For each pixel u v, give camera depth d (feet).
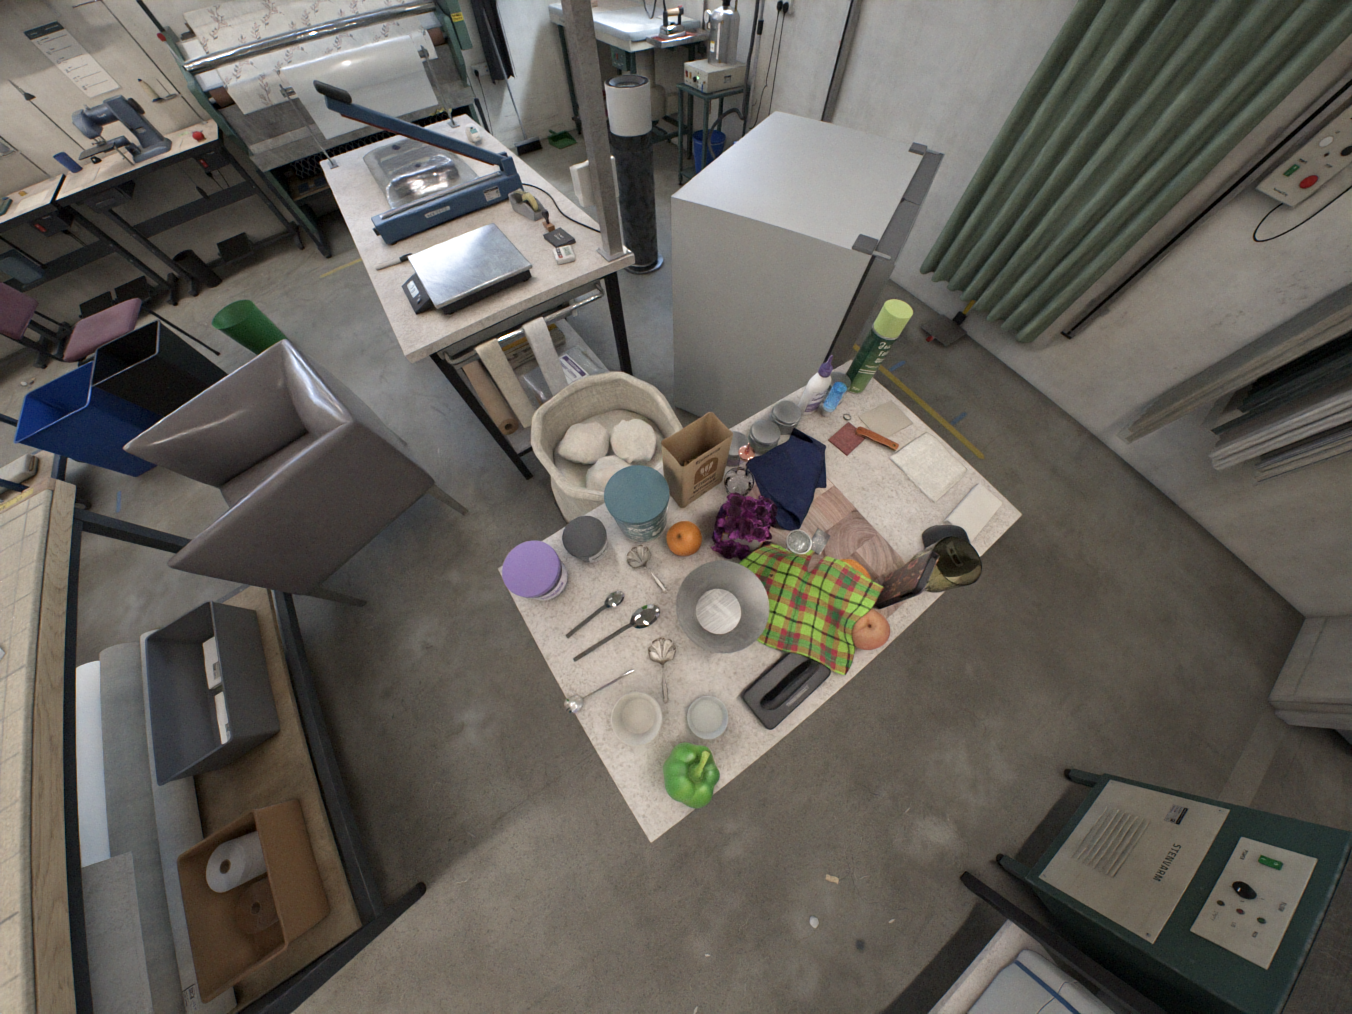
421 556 5.348
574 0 1.984
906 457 2.612
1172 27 3.096
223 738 3.595
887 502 2.497
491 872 3.836
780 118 4.166
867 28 5.580
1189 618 4.918
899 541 2.383
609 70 10.631
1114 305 5.136
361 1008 3.291
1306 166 3.089
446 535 5.482
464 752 4.331
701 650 2.123
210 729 3.640
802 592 2.236
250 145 6.670
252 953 2.860
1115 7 3.303
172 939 2.775
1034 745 4.312
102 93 5.916
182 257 7.725
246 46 5.608
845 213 3.223
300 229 9.242
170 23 5.826
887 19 5.305
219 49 5.869
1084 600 5.053
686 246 3.705
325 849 3.278
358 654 4.775
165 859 2.946
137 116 5.969
